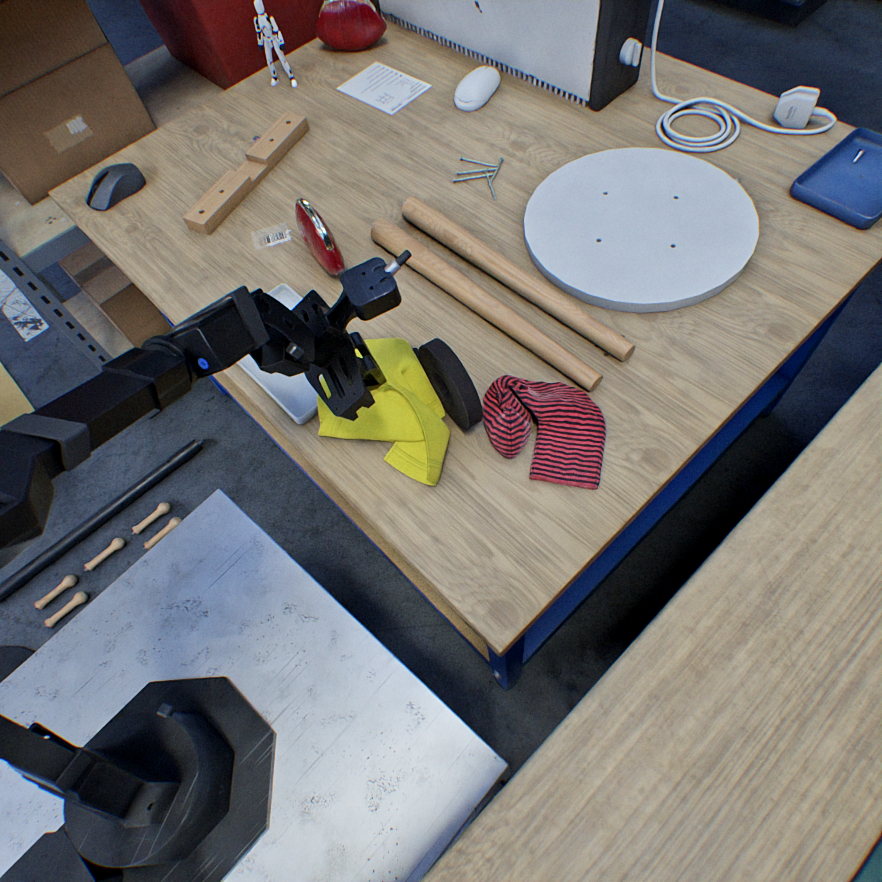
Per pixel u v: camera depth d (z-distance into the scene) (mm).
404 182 967
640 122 978
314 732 620
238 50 1235
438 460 675
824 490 406
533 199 889
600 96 979
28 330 1780
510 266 812
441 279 821
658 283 785
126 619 701
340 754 607
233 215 972
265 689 646
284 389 784
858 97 1899
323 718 625
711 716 347
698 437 690
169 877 563
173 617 696
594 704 356
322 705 632
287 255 912
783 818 320
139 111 1229
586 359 760
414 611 1251
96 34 1103
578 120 998
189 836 541
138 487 1437
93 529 1409
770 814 321
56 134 1155
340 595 1284
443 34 1136
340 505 1188
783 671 354
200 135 1092
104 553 1371
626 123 981
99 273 1448
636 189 876
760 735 340
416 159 993
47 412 383
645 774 336
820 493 405
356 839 570
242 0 1177
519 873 320
